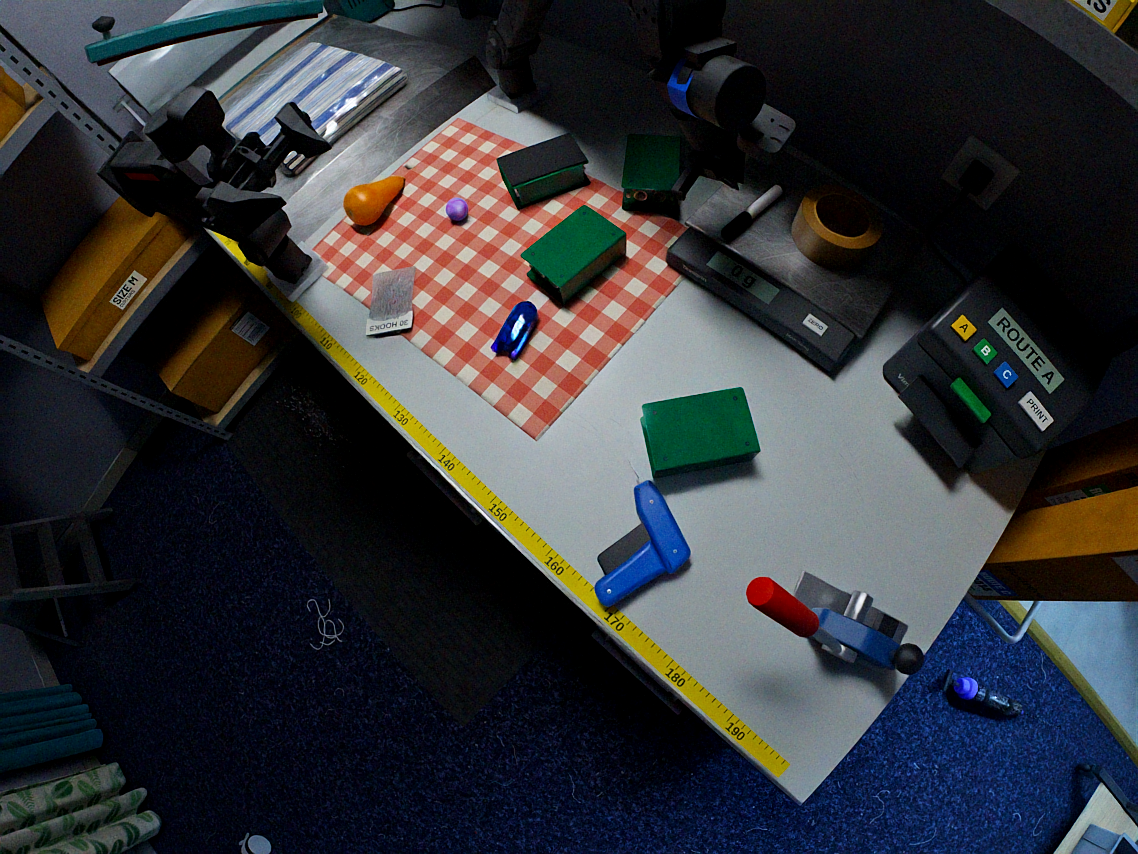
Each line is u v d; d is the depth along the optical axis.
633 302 0.611
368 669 1.440
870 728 1.250
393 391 0.625
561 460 0.583
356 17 0.793
